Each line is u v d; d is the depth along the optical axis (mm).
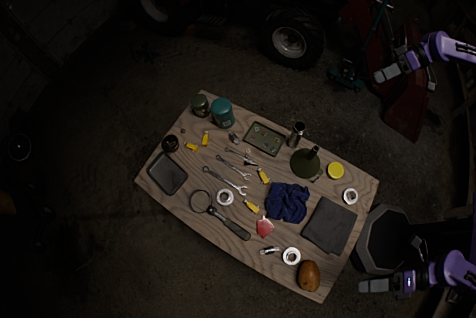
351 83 1522
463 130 1320
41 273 1285
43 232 1468
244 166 751
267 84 1756
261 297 1145
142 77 2010
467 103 1096
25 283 1223
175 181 757
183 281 1236
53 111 2132
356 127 1509
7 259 1349
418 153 1342
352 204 648
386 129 1467
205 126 833
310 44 1394
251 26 2124
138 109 1839
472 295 114
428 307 818
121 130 1775
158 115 1774
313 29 1262
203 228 684
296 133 631
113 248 1365
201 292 1196
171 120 1733
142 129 1741
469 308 459
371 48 1206
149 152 1643
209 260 1280
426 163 1296
